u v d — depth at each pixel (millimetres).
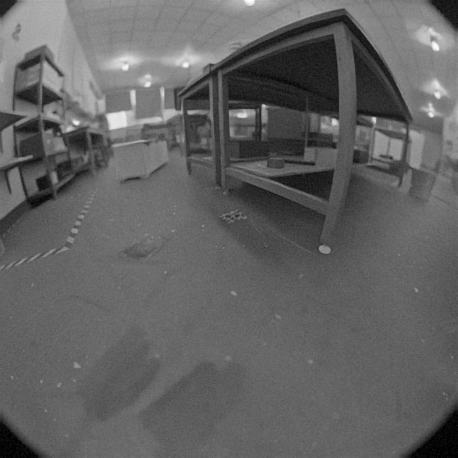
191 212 889
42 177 1241
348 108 343
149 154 1710
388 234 617
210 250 608
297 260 538
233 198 1043
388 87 467
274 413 174
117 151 1497
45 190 1292
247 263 541
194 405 195
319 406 166
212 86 884
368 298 359
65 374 183
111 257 569
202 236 688
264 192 1127
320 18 233
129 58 4107
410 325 238
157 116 9256
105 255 578
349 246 576
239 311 388
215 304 409
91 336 292
